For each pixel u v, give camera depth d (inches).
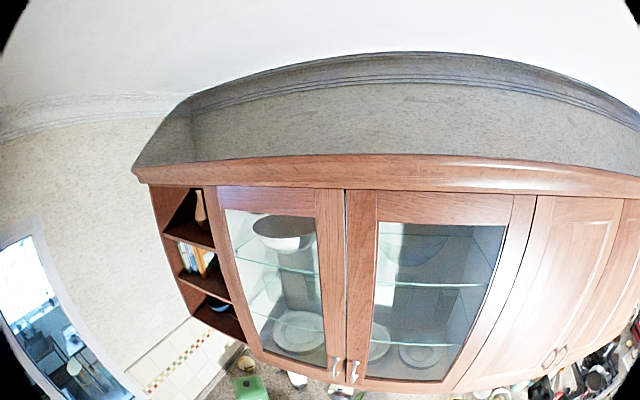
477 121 22.29
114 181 22.08
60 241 12.44
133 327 21.67
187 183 21.89
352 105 27.03
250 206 19.75
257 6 11.54
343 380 23.03
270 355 26.33
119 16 6.34
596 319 8.47
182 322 32.36
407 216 15.38
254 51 20.01
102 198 20.05
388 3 11.79
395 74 23.58
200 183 21.05
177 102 30.64
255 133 32.54
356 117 27.27
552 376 17.10
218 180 19.73
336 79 26.20
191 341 33.02
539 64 14.35
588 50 5.93
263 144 32.53
